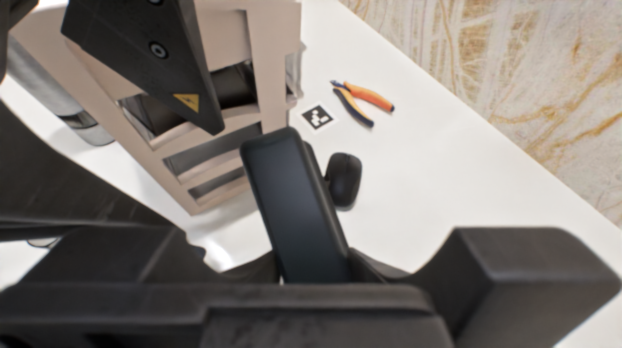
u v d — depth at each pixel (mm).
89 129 392
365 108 509
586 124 392
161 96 134
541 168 469
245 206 397
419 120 503
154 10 96
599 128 382
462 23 464
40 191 53
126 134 217
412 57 582
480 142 488
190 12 102
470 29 458
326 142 464
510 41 419
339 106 506
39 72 306
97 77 180
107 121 199
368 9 616
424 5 504
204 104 134
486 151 479
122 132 214
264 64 233
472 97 515
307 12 647
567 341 339
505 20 411
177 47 107
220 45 207
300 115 489
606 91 358
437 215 411
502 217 417
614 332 348
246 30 209
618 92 349
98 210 70
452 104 530
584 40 351
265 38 213
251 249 367
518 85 440
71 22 107
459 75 514
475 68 483
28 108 454
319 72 548
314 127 477
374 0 590
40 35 141
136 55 114
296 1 202
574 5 343
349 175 391
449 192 432
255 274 93
